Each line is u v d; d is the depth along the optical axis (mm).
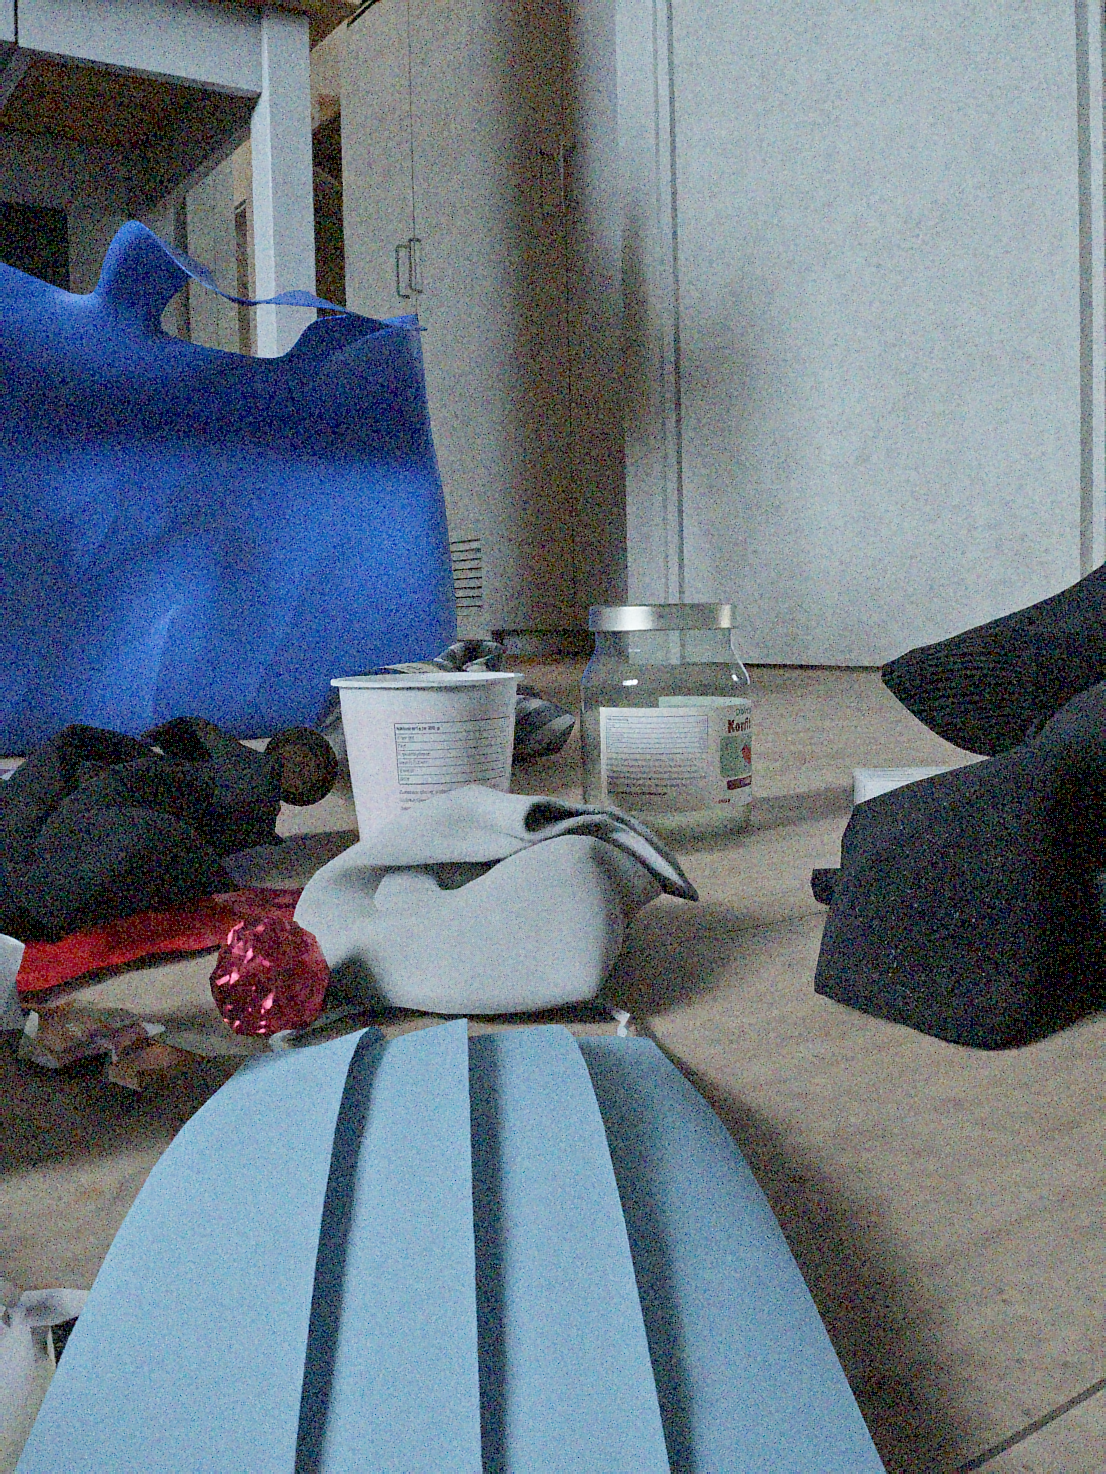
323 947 316
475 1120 169
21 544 927
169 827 373
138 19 1205
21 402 942
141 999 317
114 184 1632
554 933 293
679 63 2149
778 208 1977
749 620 2107
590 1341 128
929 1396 147
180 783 447
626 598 2748
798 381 1970
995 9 1609
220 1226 150
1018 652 419
